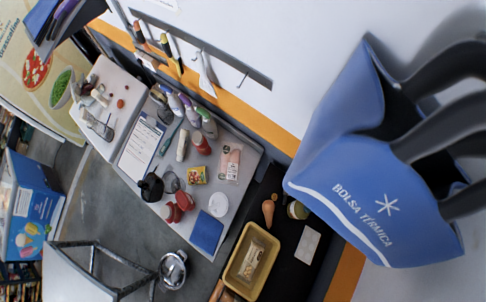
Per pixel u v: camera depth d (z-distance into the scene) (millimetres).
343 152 242
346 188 330
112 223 1763
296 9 310
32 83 951
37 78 991
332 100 375
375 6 214
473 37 115
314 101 486
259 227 906
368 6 222
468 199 142
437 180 300
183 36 589
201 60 574
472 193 134
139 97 1122
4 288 742
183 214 983
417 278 338
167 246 1734
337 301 653
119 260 1580
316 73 406
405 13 187
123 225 1764
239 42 477
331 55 342
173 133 1065
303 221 979
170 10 512
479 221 198
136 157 1043
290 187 425
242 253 942
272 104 629
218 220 976
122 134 1083
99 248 1594
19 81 802
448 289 225
